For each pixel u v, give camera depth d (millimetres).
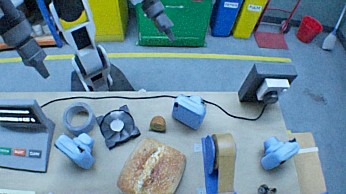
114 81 1628
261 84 688
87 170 629
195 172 655
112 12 1750
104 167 640
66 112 678
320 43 2370
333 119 1792
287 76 655
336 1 2064
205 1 1613
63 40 2056
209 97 803
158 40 1985
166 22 865
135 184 541
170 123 737
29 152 605
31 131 633
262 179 653
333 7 2150
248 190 632
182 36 1953
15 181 575
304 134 1243
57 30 1967
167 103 777
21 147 611
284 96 1884
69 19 885
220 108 777
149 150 590
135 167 556
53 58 1922
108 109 746
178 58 2015
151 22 1787
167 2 1611
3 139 611
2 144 605
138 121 732
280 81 658
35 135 630
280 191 632
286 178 656
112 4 1675
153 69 1926
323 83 2019
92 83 1250
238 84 1911
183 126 735
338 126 1755
